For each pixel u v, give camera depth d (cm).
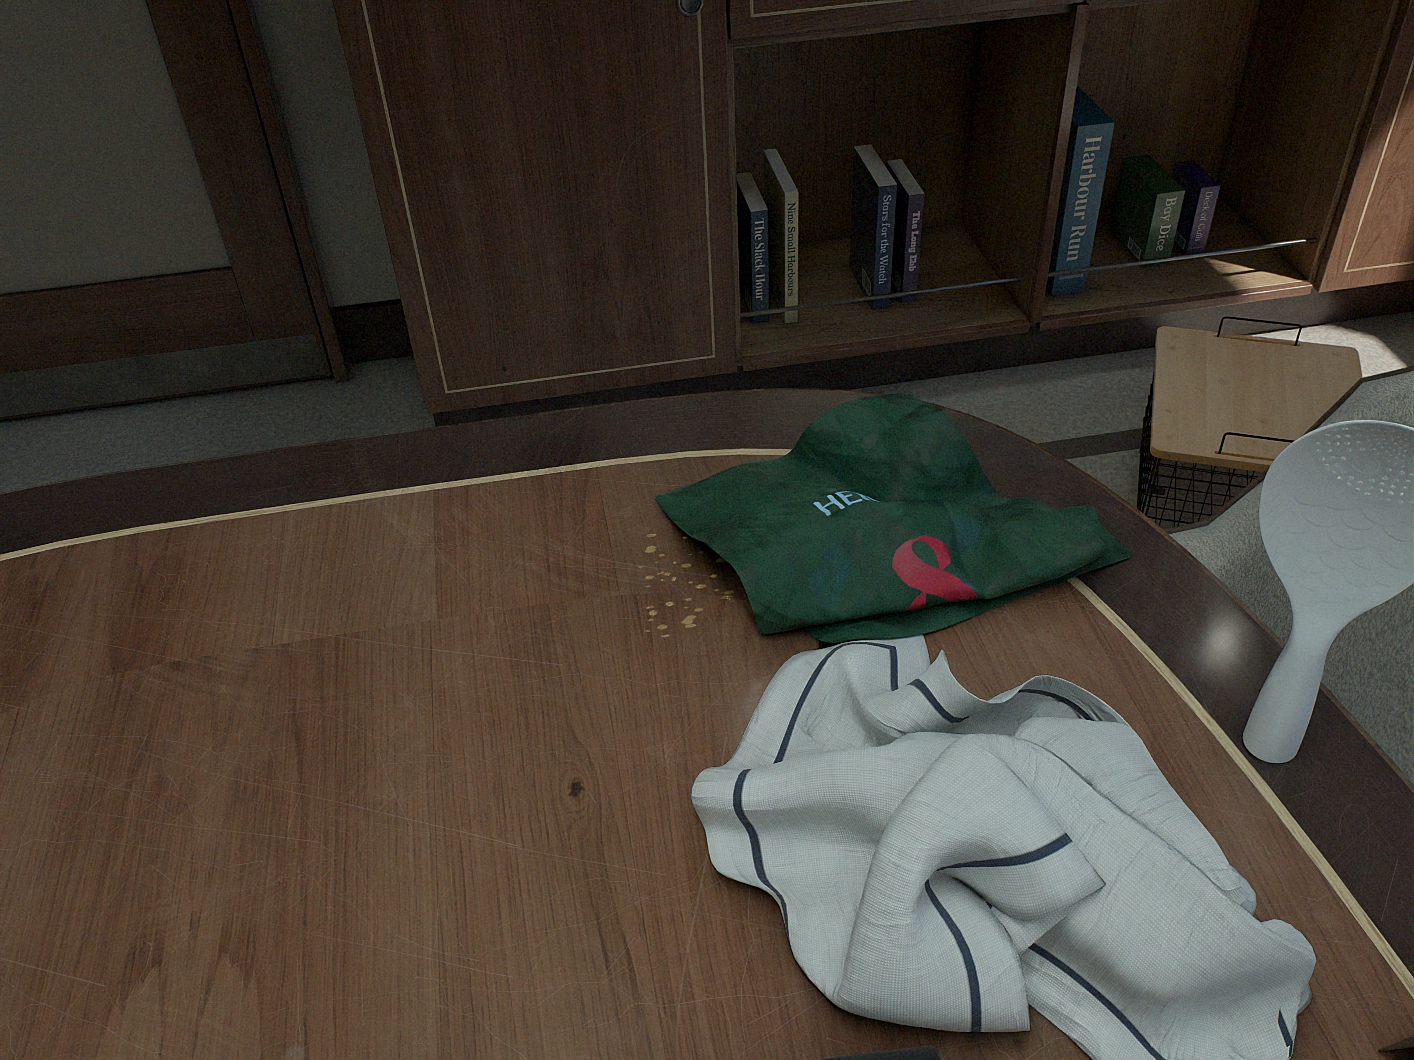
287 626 75.8
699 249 190.3
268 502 84.6
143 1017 57.5
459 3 161.5
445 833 64.3
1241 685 69.6
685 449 87.2
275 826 65.1
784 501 76.5
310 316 219.9
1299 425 176.2
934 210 234.2
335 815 65.4
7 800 67.0
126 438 218.1
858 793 59.4
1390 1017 55.3
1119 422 210.8
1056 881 53.0
